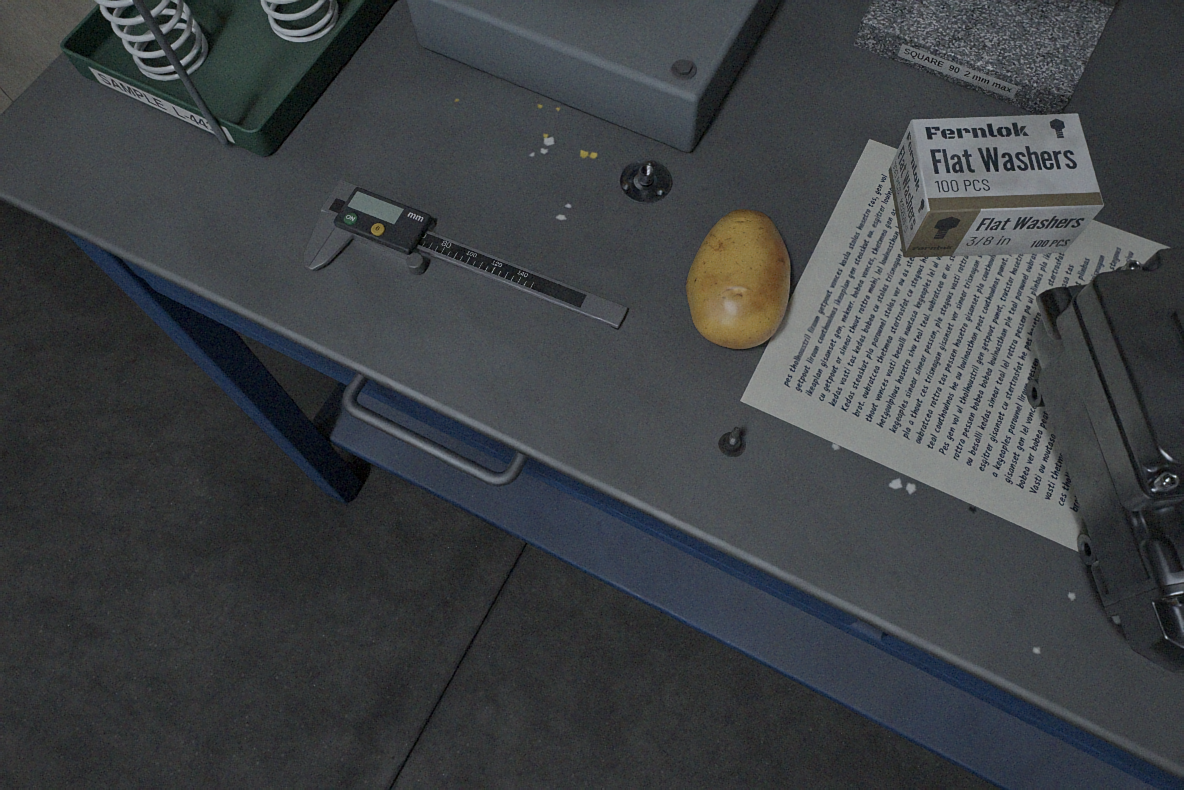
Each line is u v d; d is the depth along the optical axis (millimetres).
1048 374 530
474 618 1376
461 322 618
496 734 1309
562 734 1307
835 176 659
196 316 903
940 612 533
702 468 572
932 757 1285
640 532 1220
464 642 1362
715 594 1185
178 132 688
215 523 1446
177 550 1430
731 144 673
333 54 692
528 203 656
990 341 602
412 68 709
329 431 1290
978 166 592
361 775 1292
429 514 1444
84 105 700
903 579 541
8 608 1400
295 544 1429
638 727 1309
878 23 684
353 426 1292
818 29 716
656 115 647
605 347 608
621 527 1224
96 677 1356
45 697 1346
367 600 1391
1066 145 597
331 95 700
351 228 634
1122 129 670
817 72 699
